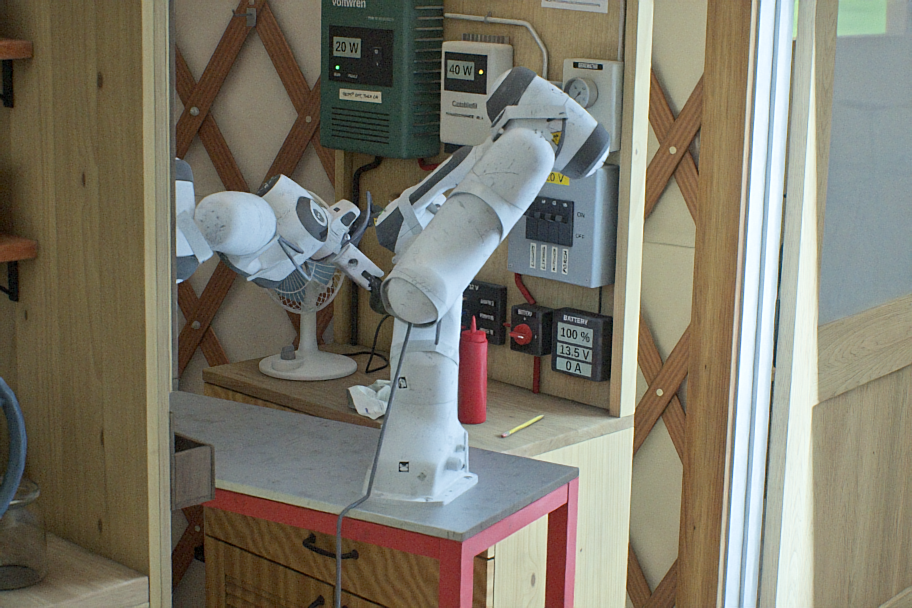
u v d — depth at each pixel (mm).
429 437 2816
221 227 2929
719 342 3590
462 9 3632
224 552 3794
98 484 2611
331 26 3744
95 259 2536
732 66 3475
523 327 3547
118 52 2428
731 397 3598
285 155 4098
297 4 4057
